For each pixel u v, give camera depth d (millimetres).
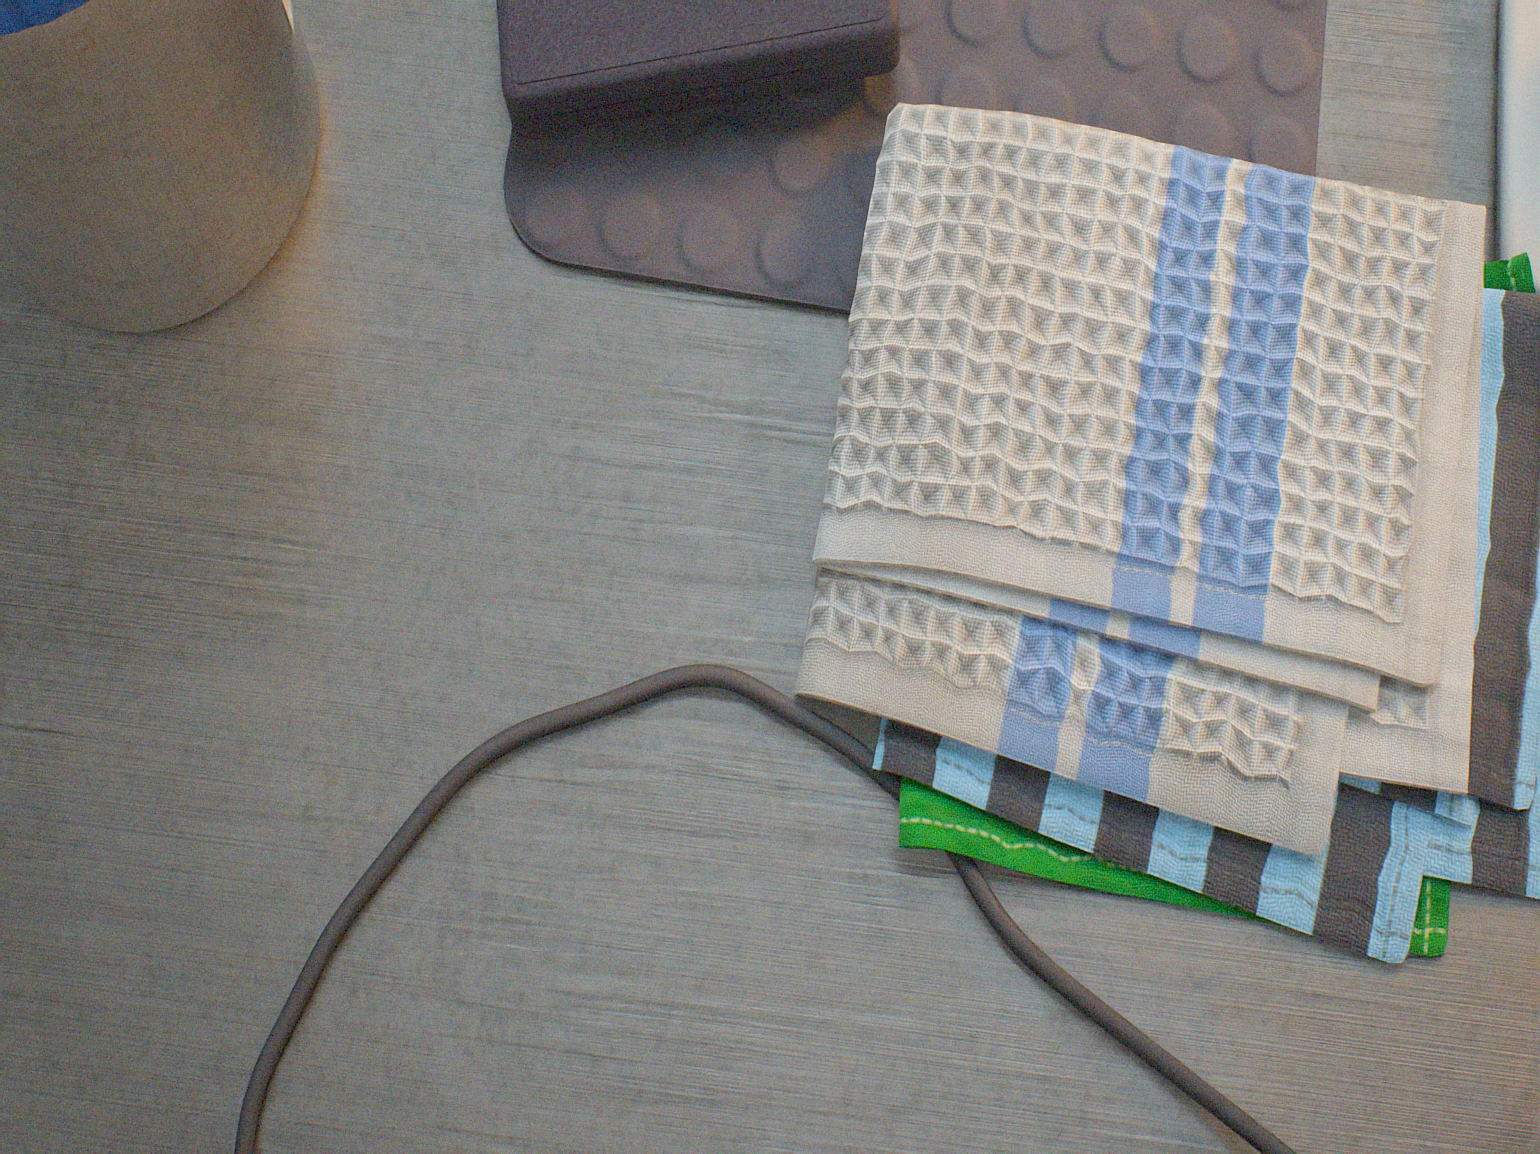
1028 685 643
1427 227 676
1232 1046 627
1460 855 639
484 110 708
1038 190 677
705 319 688
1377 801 640
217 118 632
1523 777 643
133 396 680
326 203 699
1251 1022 629
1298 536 650
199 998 630
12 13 560
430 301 689
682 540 668
